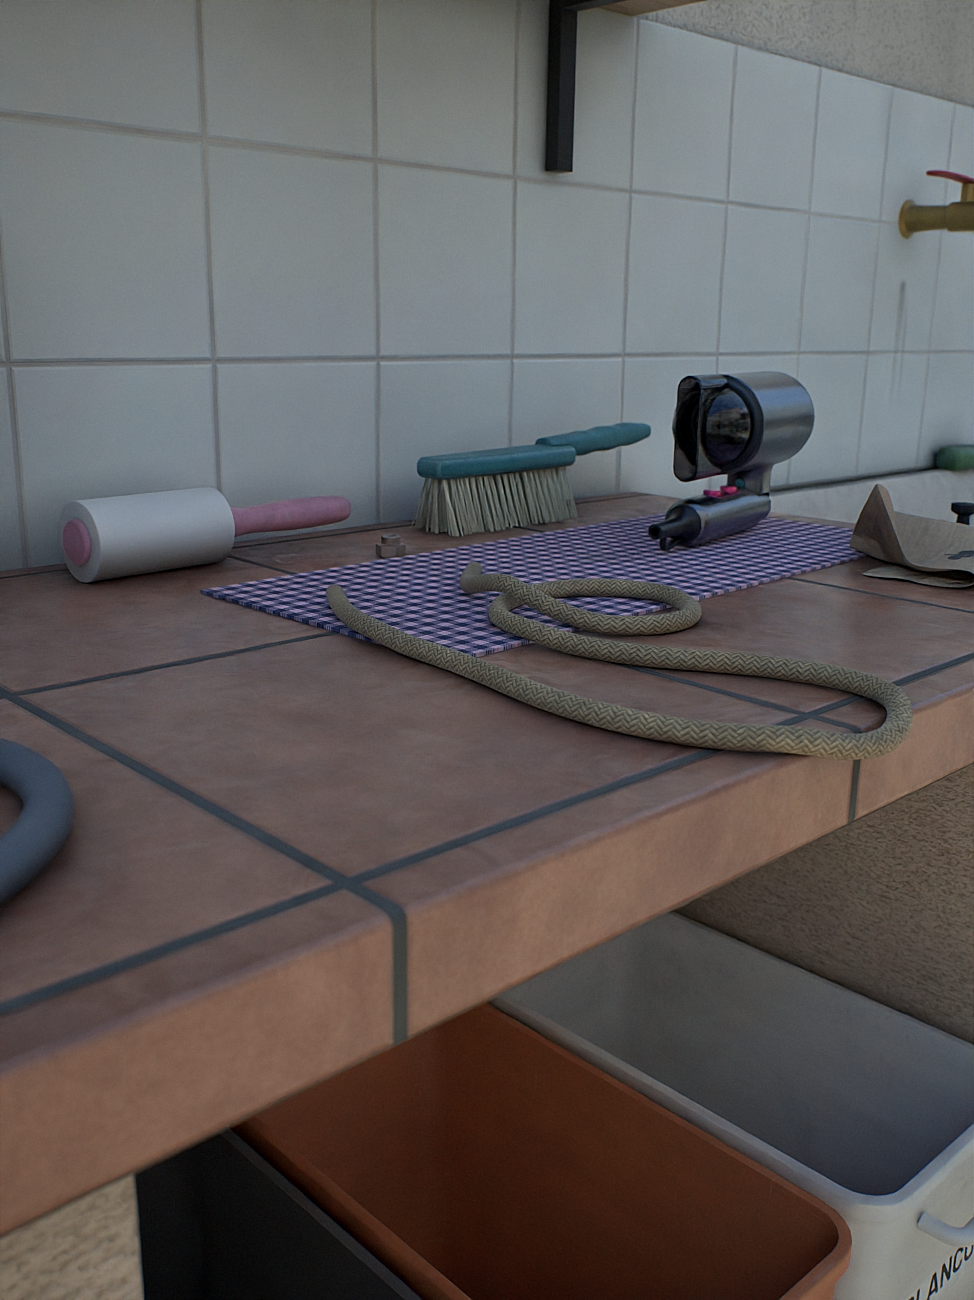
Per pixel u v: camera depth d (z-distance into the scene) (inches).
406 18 37.08
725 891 44.68
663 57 44.99
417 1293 29.38
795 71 50.44
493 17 39.32
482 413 42.41
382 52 36.75
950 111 59.24
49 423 32.08
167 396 34.21
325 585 30.30
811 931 42.18
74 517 30.34
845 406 58.12
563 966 45.88
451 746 19.34
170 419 34.42
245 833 15.97
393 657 24.34
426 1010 14.55
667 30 44.85
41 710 20.75
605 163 44.05
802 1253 31.47
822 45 51.84
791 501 54.27
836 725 20.65
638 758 18.94
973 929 37.72
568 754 19.07
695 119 46.86
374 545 36.21
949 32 58.36
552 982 45.60
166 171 32.88
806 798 19.70
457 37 38.51
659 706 21.52
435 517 38.22
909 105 56.70
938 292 61.90
